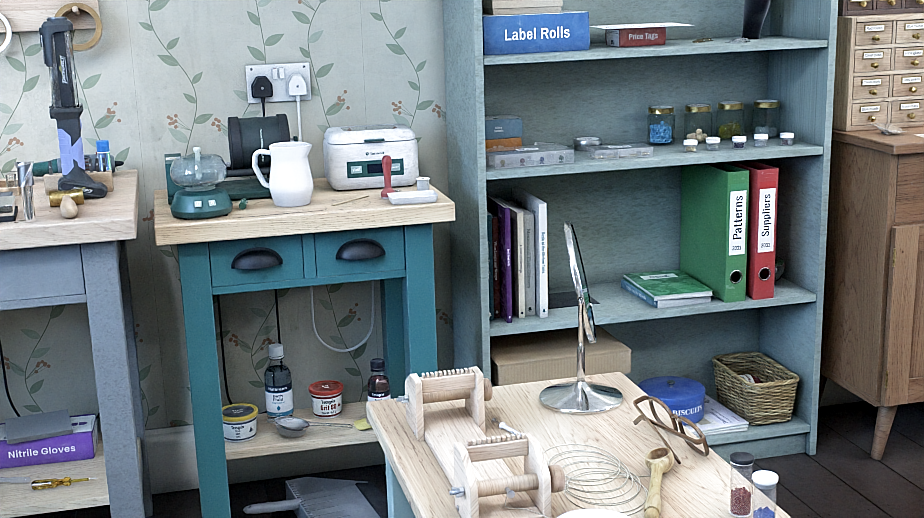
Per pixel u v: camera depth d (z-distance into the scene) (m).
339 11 2.685
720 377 3.035
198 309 2.349
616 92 2.869
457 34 2.609
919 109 2.857
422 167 2.819
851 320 2.867
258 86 2.649
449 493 1.192
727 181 2.708
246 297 2.786
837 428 3.085
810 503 2.671
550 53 2.557
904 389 2.786
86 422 2.587
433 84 2.778
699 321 3.072
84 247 2.119
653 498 1.130
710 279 2.840
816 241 2.804
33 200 2.076
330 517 2.668
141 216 2.682
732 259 2.755
